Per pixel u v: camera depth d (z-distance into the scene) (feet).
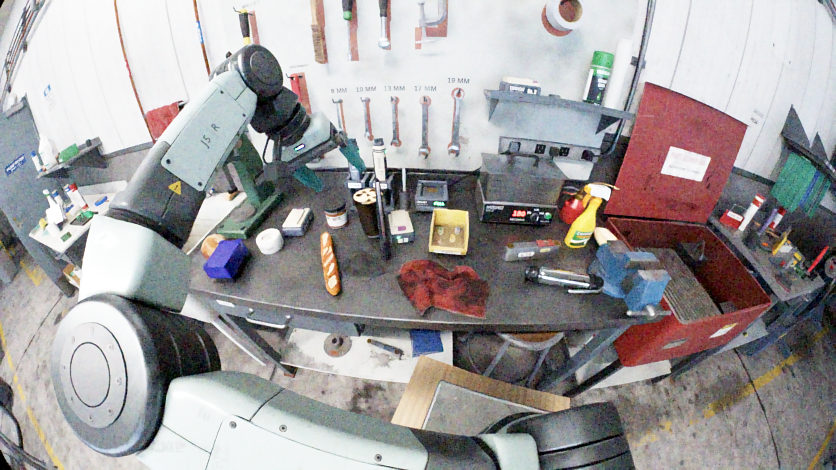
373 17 1.965
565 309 1.785
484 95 2.421
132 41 1.795
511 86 2.034
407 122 2.678
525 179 2.285
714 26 1.398
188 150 0.506
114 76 2.060
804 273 1.512
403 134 2.774
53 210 2.233
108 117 2.508
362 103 2.554
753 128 1.988
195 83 2.389
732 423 2.157
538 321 1.713
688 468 1.935
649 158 2.477
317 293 1.904
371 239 2.455
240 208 2.631
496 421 0.976
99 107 2.342
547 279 1.910
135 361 0.240
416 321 1.741
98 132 2.669
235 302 1.866
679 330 1.662
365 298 1.886
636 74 2.035
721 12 1.240
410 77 2.352
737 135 2.017
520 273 2.105
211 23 1.918
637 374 3.134
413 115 2.621
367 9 1.913
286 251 2.286
